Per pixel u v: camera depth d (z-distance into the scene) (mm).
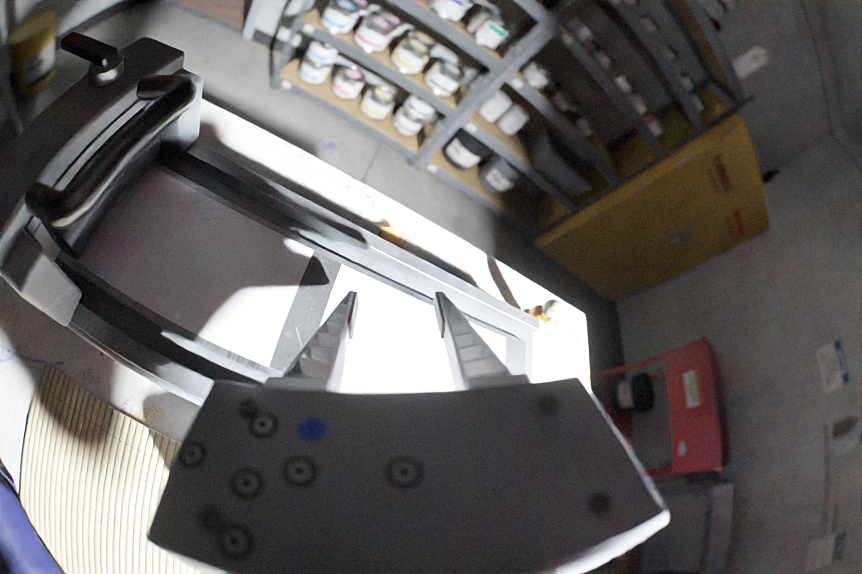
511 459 64
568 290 2246
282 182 243
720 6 702
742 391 1275
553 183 1736
